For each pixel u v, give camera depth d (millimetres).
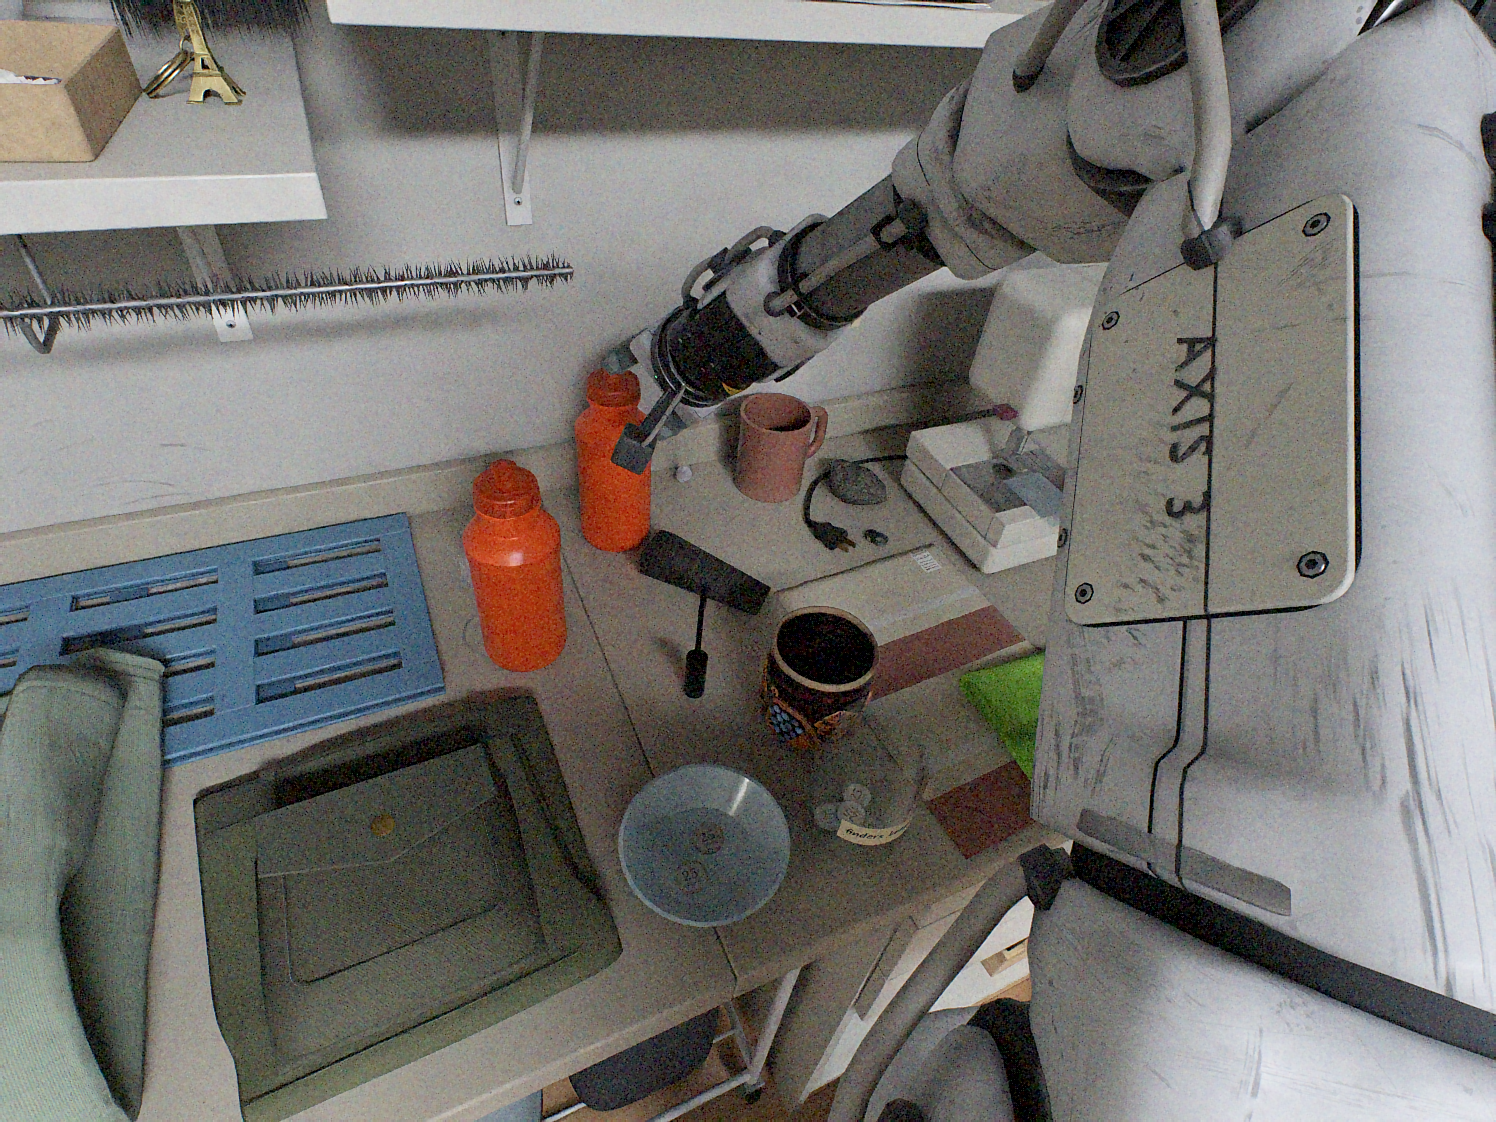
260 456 711
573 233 699
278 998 444
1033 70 221
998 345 748
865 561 821
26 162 311
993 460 840
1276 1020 98
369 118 581
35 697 500
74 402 620
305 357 671
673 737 638
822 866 570
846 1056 1207
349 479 754
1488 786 99
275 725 591
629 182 691
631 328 785
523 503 566
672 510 849
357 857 487
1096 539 152
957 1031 152
